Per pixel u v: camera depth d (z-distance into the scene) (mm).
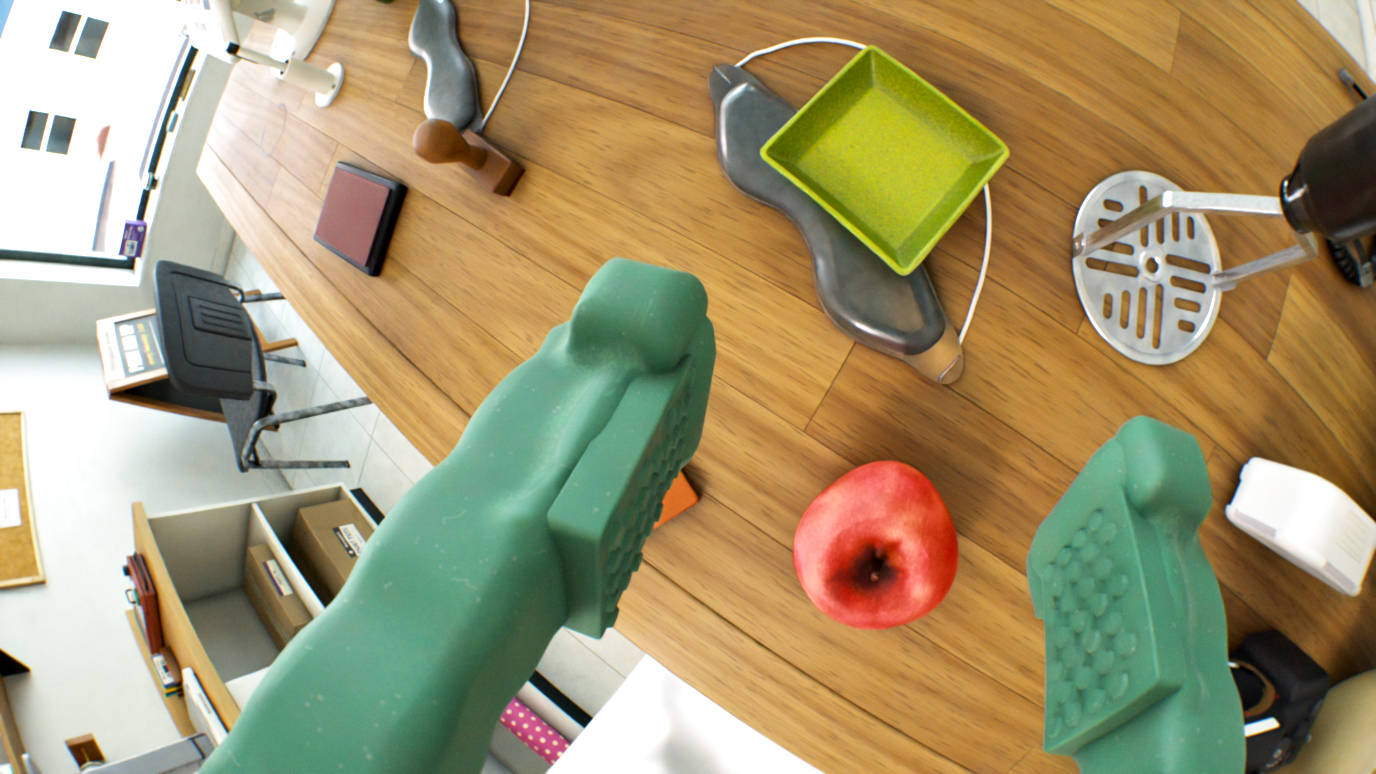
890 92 229
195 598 1220
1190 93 163
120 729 677
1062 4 192
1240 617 147
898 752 229
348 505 1611
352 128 410
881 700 236
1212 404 168
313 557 1419
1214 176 162
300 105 460
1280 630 129
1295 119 125
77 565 944
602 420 56
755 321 266
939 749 220
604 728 421
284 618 1152
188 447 1776
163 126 1779
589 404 58
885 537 186
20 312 1262
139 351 1447
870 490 196
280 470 2060
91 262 1706
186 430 1845
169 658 854
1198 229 168
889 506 187
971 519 222
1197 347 171
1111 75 185
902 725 230
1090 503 57
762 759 362
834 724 245
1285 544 100
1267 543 138
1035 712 200
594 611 53
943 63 224
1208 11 146
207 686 746
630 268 68
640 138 292
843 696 246
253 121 518
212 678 753
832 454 251
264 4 410
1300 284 137
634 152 294
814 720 250
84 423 1384
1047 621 57
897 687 233
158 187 1795
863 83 231
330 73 422
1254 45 133
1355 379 113
